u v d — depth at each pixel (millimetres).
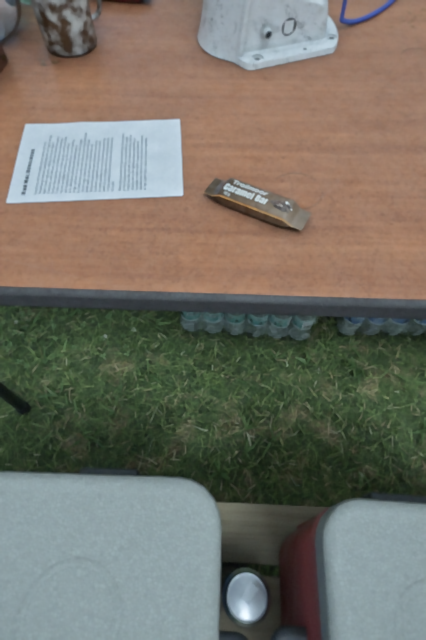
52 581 338
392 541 378
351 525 384
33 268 447
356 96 604
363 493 1019
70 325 1260
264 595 567
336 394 1148
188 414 1119
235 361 1198
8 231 474
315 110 588
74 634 321
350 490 1023
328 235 471
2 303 451
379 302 427
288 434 1092
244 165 531
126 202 497
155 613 327
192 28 701
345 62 648
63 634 321
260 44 636
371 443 1080
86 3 620
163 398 1142
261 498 1013
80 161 533
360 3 740
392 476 1039
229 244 464
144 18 717
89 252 458
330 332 1215
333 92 609
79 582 337
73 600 331
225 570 700
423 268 446
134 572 340
